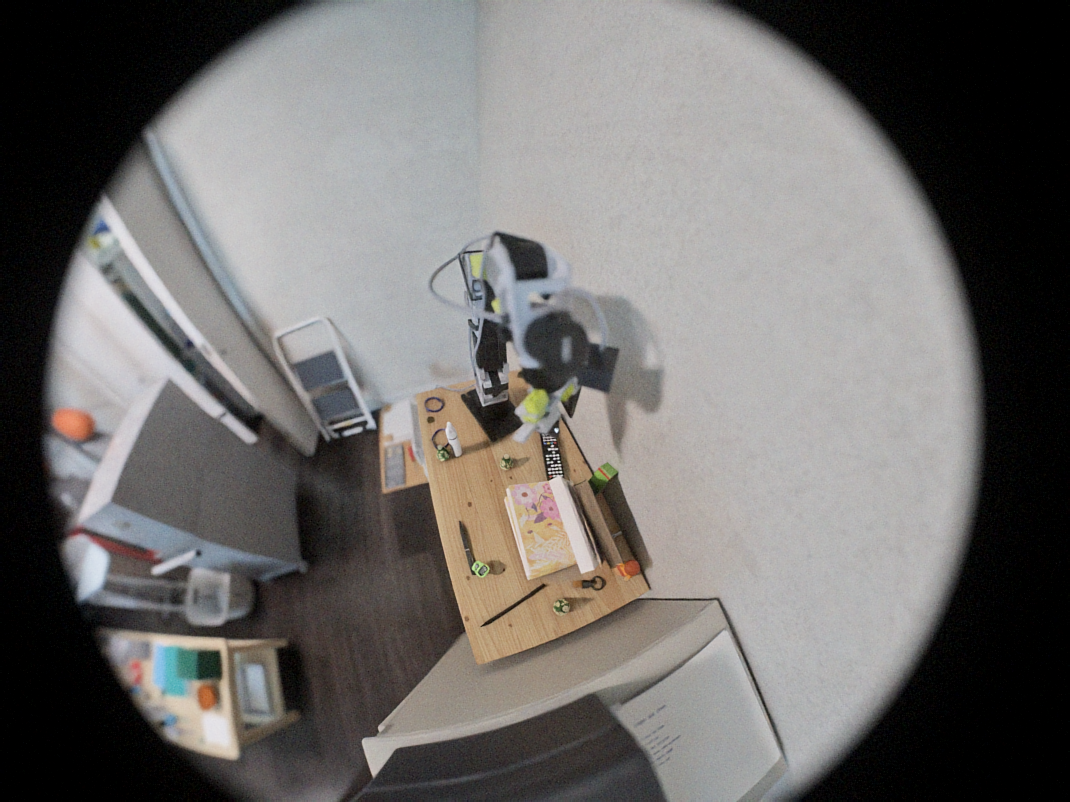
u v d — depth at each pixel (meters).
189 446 0.581
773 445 0.206
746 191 0.143
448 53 0.400
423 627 0.993
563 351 0.246
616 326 0.437
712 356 0.265
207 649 0.410
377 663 0.853
